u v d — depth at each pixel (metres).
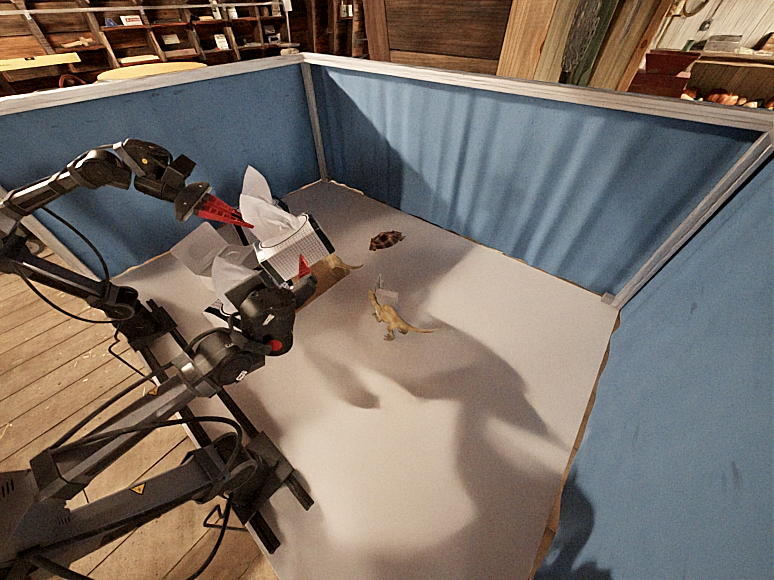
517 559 0.536
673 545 0.304
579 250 0.965
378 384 0.781
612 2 1.210
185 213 0.631
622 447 0.491
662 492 0.367
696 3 4.278
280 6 3.438
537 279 1.058
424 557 0.539
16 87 2.357
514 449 0.665
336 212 1.403
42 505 0.280
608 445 0.537
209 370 0.360
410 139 1.144
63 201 0.905
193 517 1.170
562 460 0.648
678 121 0.657
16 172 0.803
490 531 0.564
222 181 1.246
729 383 0.352
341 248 1.203
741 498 0.272
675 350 0.523
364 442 0.680
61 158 0.857
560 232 0.972
